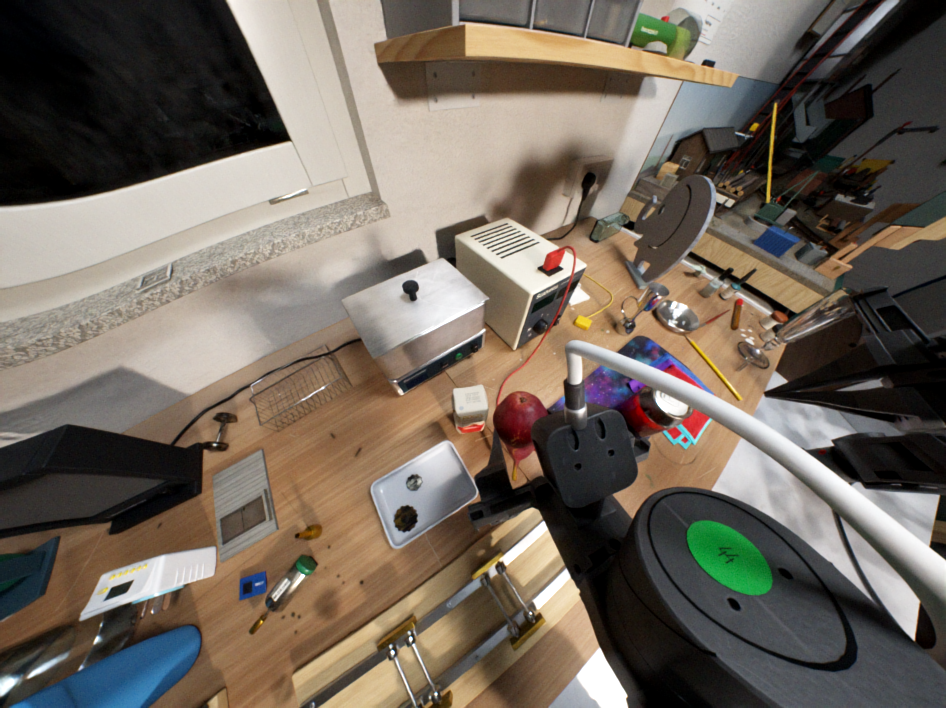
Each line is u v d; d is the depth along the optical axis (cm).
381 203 34.6
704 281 56.2
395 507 29.0
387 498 29.6
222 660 20.0
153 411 35.5
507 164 44.0
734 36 49.5
